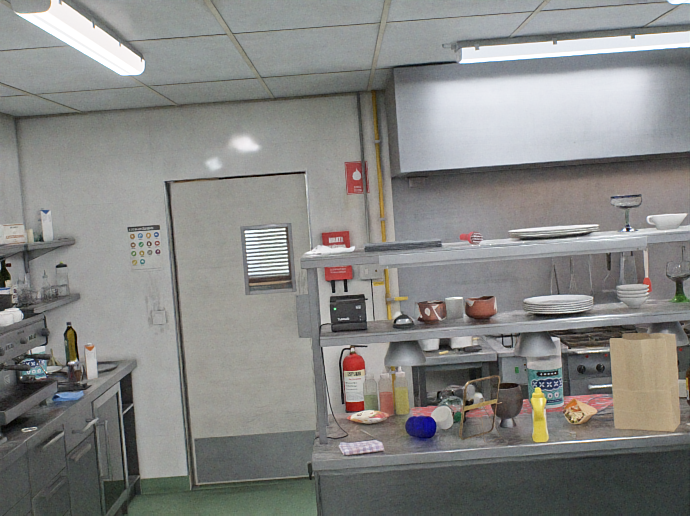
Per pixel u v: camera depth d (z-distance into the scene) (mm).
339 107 5760
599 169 5783
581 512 3256
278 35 3703
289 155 5777
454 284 5824
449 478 3224
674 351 3315
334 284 5779
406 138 4777
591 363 5130
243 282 5878
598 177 5786
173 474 5894
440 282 5823
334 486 3225
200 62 4216
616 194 5793
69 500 4406
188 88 5041
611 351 3325
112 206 5793
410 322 3414
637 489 3252
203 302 5885
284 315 5891
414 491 3226
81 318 5834
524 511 3231
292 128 5767
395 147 5076
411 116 4771
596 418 3497
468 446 3236
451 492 3227
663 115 4773
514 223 5802
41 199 5790
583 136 4778
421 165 4786
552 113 4771
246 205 5849
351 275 5771
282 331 5897
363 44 4056
